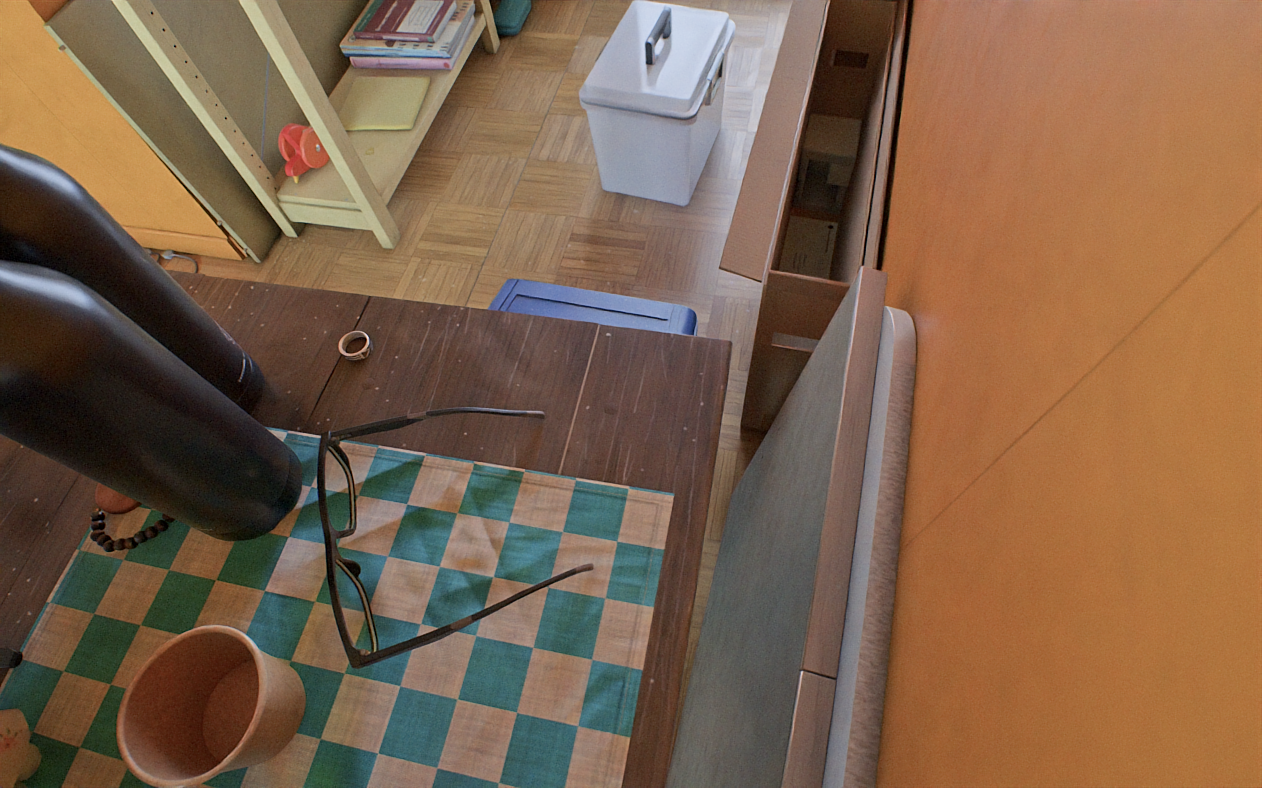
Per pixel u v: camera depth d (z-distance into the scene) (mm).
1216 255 174
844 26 1251
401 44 1653
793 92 1067
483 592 382
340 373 466
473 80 1851
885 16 1214
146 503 337
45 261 297
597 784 331
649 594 376
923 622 358
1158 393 188
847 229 1216
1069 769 191
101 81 1143
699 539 391
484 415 441
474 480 418
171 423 306
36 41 1089
